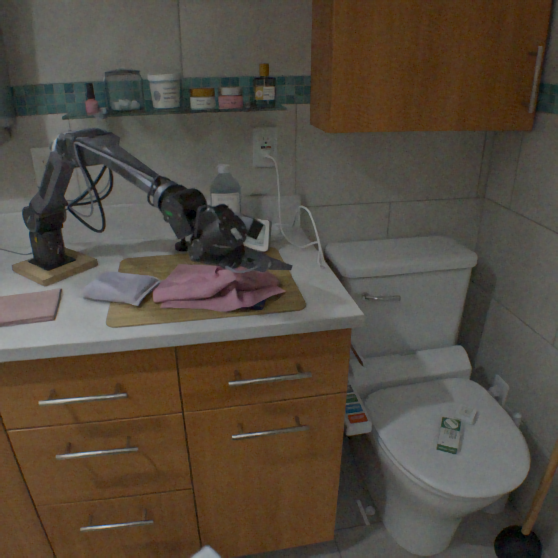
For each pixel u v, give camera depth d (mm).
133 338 887
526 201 1344
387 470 1238
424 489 1087
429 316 1444
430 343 1492
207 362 970
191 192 811
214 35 1198
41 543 1105
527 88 1212
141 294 997
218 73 1239
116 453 971
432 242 1476
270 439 1091
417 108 1182
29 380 911
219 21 1186
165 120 1263
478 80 1180
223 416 1037
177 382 977
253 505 1176
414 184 1478
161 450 1046
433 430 1198
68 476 1030
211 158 1329
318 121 1250
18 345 856
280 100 1298
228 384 1003
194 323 931
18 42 1114
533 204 1316
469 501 1049
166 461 1062
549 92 1205
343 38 1080
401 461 1122
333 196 1444
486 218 1545
